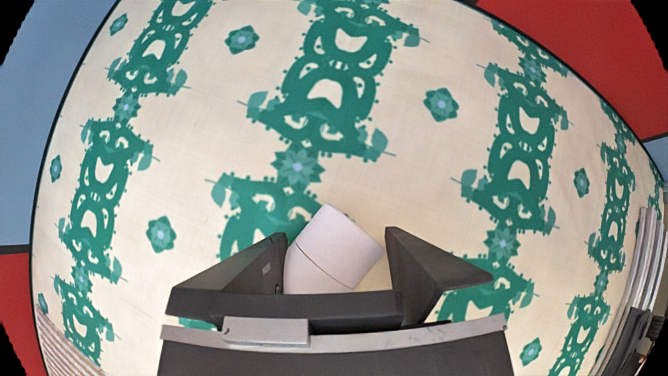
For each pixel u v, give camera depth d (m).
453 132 0.208
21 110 0.136
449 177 0.206
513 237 0.204
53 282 0.191
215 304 0.067
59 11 0.127
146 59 0.208
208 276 0.087
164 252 0.197
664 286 1.058
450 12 0.217
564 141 0.211
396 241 0.132
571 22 0.157
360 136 0.206
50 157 0.200
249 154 0.204
